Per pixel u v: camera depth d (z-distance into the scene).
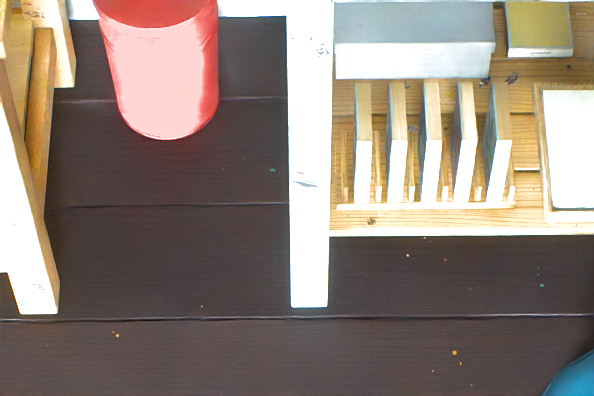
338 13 2.419
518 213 2.356
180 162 2.654
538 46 2.469
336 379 2.465
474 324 2.503
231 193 2.624
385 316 2.514
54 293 2.490
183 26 2.407
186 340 2.502
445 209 2.362
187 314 2.523
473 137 2.222
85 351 2.497
